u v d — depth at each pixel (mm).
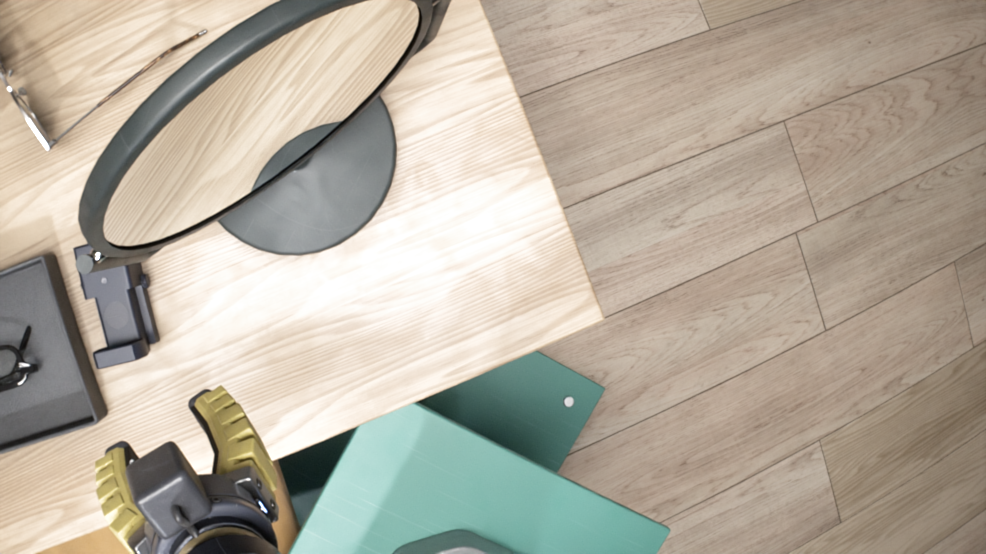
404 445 764
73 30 540
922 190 1506
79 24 540
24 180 543
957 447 1578
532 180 609
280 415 592
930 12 1483
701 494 1472
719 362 1456
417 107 590
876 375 1520
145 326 556
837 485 1526
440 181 598
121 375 568
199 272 573
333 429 599
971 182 1529
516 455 784
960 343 1555
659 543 818
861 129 1470
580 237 1392
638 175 1400
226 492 288
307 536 755
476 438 776
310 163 562
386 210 593
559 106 1367
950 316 1544
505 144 604
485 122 600
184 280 572
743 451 1480
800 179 1455
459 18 590
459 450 774
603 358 1417
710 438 1465
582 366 1412
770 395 1480
